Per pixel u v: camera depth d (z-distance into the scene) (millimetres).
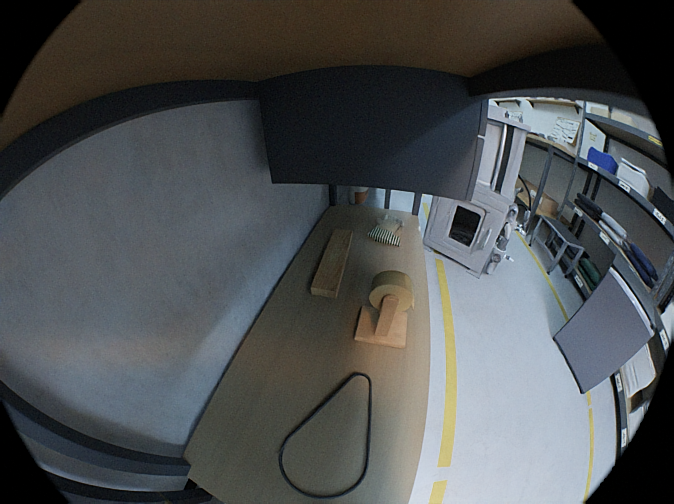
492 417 404
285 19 101
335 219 1104
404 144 373
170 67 126
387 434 336
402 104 319
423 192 427
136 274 251
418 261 796
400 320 564
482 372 555
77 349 121
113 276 204
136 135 192
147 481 134
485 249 844
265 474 264
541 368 460
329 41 169
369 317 584
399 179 428
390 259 817
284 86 352
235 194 486
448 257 1100
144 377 247
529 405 369
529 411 351
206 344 438
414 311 608
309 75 324
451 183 388
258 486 236
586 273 610
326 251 821
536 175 1522
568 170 913
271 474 266
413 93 295
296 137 432
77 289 137
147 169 237
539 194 1000
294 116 398
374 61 255
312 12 93
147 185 246
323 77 322
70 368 97
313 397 427
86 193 137
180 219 336
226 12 66
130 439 160
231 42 126
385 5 75
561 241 928
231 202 478
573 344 390
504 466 233
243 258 567
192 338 391
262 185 595
